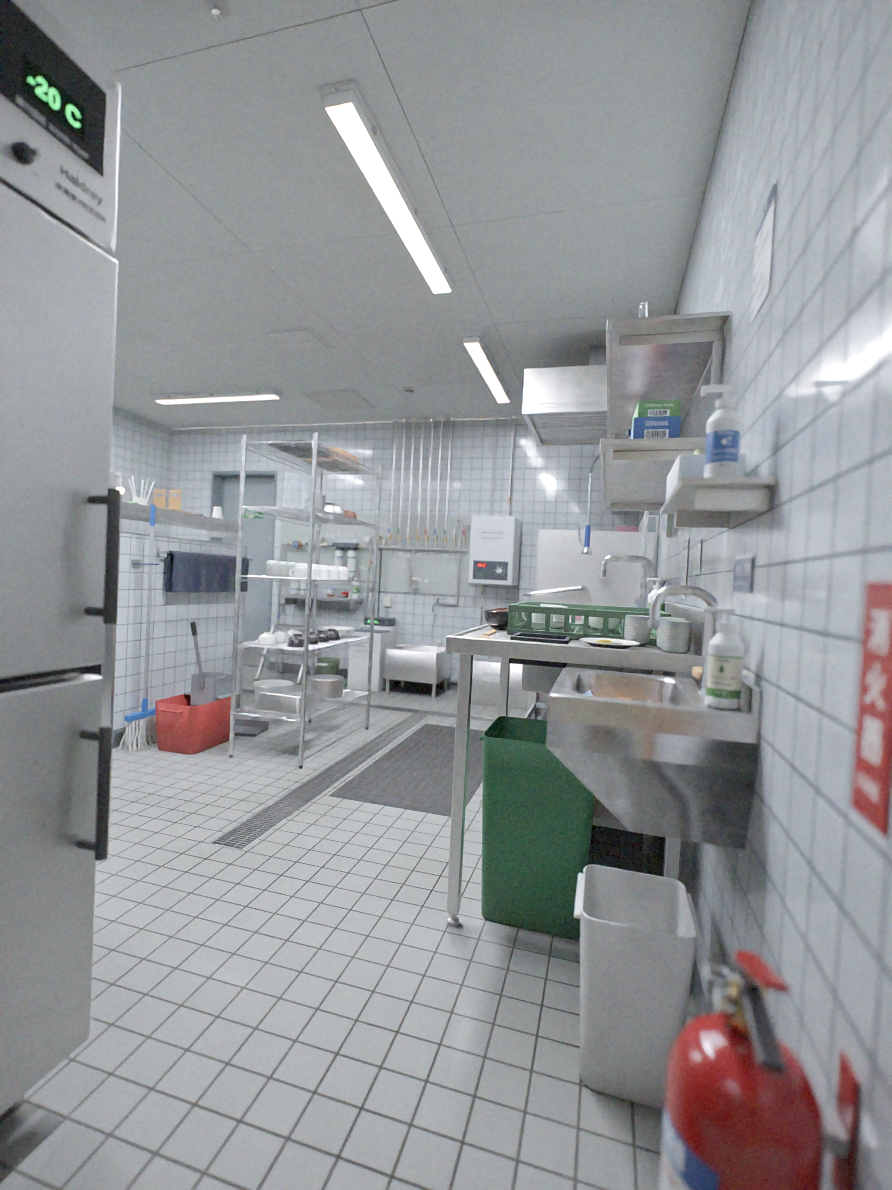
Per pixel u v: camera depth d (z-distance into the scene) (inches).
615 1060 45.76
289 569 131.98
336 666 216.53
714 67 64.62
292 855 82.69
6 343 34.87
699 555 69.19
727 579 52.82
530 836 67.19
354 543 218.08
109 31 63.92
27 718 37.45
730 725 39.82
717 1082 22.86
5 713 36.05
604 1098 45.85
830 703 27.50
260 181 87.31
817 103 34.64
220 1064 47.23
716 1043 24.07
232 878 75.74
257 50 65.34
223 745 132.59
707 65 64.42
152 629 135.92
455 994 56.55
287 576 129.26
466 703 66.89
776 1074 22.76
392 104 71.88
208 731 128.55
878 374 24.40
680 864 71.06
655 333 63.28
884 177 24.91
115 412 218.02
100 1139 40.60
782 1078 22.67
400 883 76.57
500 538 192.86
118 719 127.78
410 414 207.56
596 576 134.24
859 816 23.82
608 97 69.27
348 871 79.00
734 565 49.61
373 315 130.27
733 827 41.15
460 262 106.80
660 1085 44.87
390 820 96.25
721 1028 24.64
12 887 37.11
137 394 199.76
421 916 69.33
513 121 73.58
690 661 58.96
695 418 80.63
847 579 26.36
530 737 78.22
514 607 75.20
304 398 194.81
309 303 126.01
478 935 66.16
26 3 35.36
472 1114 43.91
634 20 59.74
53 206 37.74
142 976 56.88
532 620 79.32
